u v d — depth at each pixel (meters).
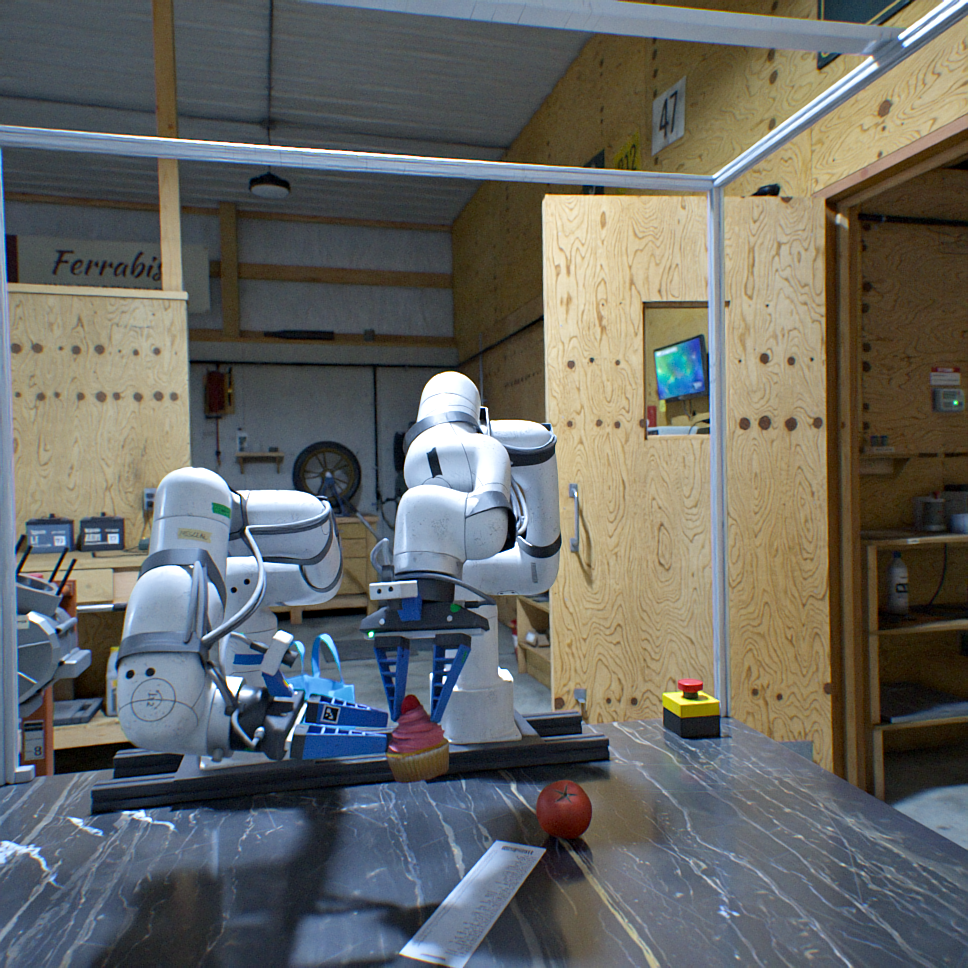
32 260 6.771
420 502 0.874
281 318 7.485
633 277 2.668
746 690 2.722
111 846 0.949
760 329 2.712
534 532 1.140
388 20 4.412
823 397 2.736
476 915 0.780
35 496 3.778
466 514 0.865
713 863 0.876
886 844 0.917
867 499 3.441
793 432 2.727
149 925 0.780
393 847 0.925
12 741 1.154
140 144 1.186
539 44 4.686
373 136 5.787
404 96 5.275
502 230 6.306
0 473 1.151
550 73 4.981
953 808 2.920
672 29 0.923
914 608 3.426
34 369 3.773
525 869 0.867
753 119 3.157
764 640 2.726
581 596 2.664
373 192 6.974
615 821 0.982
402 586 0.792
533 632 4.886
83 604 3.350
